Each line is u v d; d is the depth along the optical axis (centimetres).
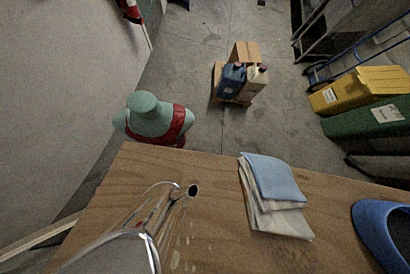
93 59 86.8
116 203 21.6
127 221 10.5
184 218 21.9
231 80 104.3
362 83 124.8
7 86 59.9
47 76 68.2
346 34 191.0
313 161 128.0
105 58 94.9
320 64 168.4
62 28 73.3
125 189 22.5
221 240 21.6
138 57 134.1
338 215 26.5
